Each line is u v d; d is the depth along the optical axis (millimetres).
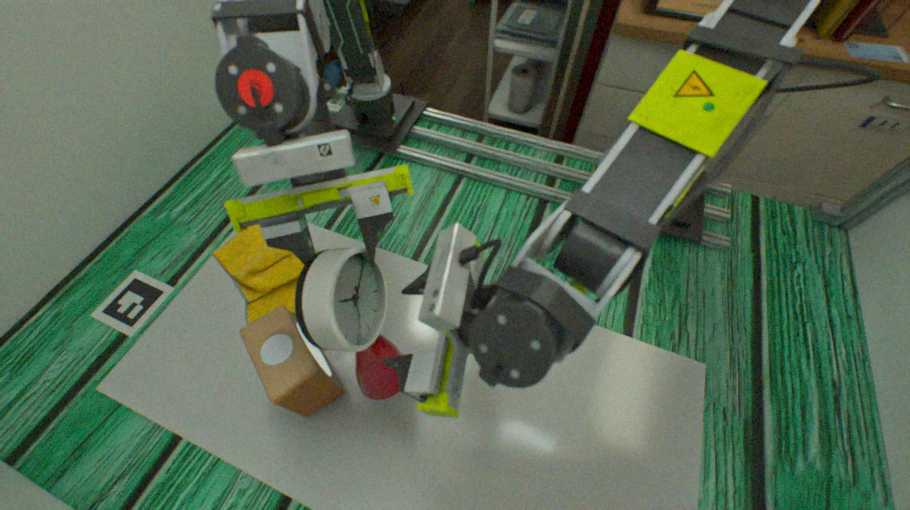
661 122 292
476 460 507
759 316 610
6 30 517
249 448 521
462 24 2721
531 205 742
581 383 557
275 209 375
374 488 492
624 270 258
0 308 607
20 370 589
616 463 501
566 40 1404
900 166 595
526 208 738
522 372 255
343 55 670
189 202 766
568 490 487
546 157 812
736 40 285
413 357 356
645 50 1032
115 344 608
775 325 601
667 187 282
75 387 573
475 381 562
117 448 527
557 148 801
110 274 679
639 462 502
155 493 498
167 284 665
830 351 577
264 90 279
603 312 619
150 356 593
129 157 713
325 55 2547
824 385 551
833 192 1164
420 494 488
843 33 908
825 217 694
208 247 706
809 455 504
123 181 717
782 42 284
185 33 735
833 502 476
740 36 286
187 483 503
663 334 597
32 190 597
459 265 302
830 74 926
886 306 571
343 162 301
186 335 611
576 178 764
